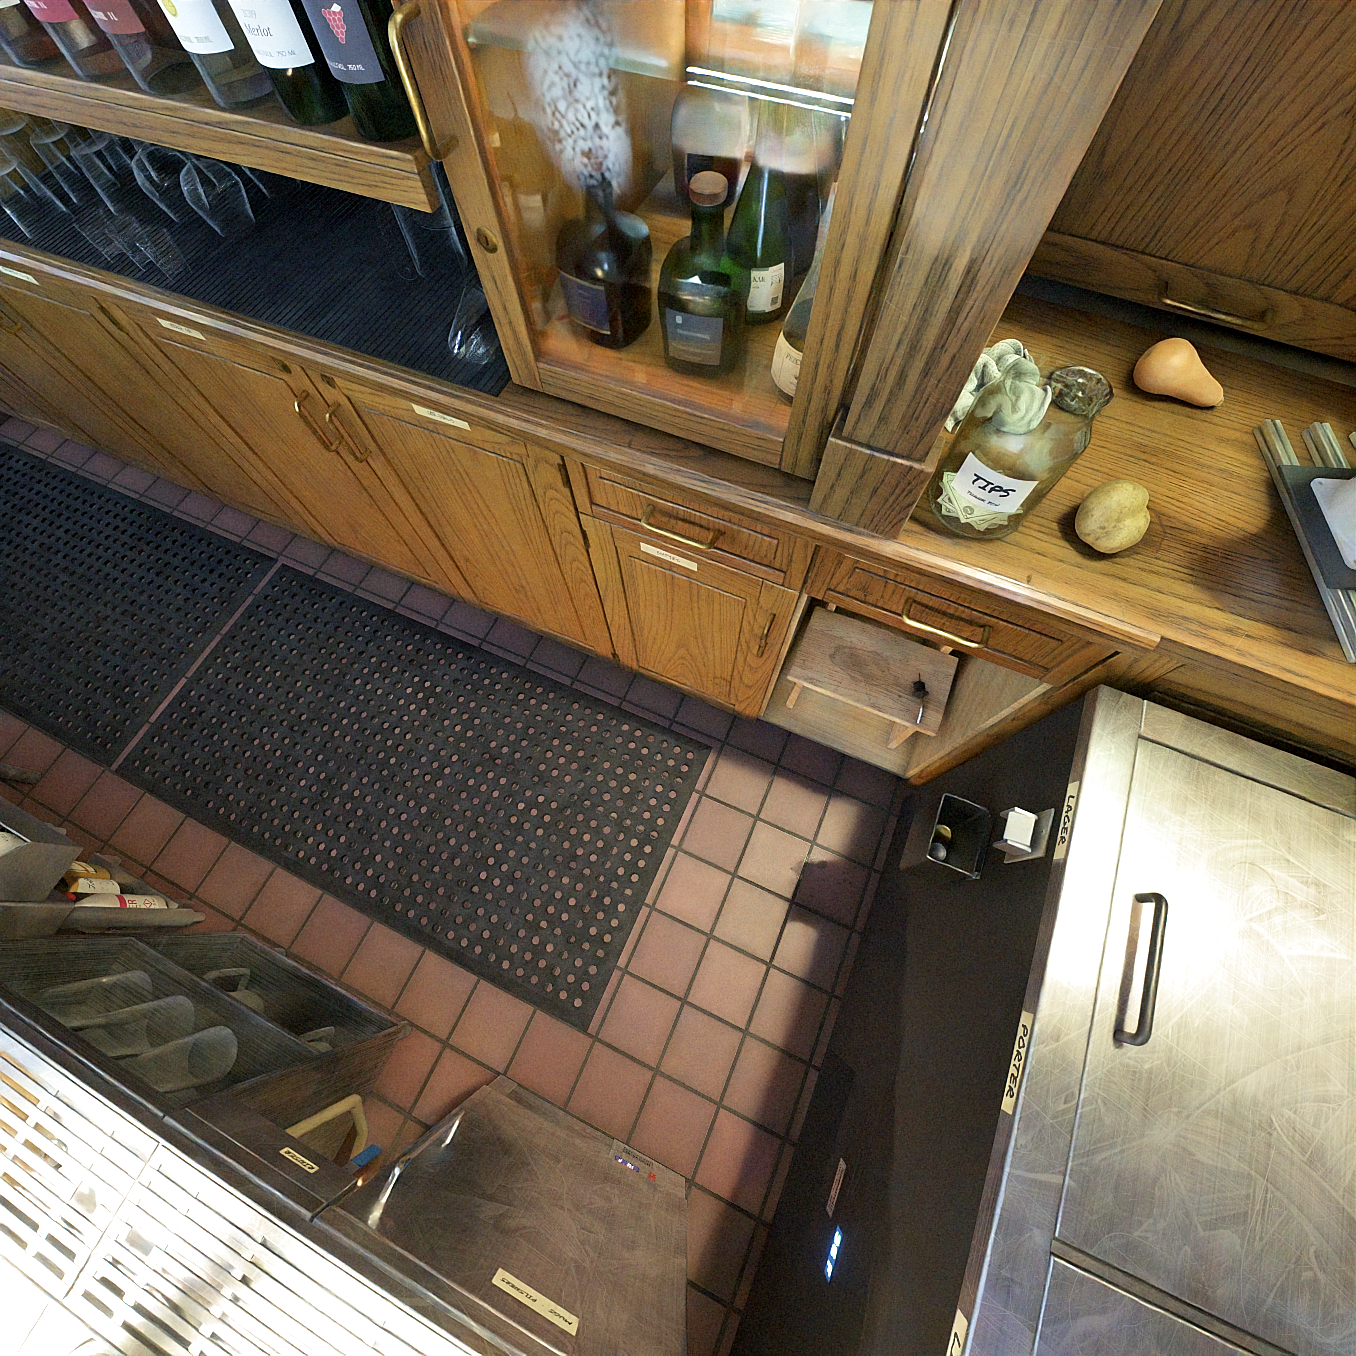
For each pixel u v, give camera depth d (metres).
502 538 1.190
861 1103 0.948
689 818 1.530
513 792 1.554
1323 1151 0.553
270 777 1.581
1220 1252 0.526
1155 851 0.666
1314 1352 0.497
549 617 1.477
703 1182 1.232
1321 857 0.659
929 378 0.514
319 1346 0.561
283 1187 0.641
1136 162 0.708
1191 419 0.766
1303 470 0.698
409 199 0.578
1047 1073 0.583
